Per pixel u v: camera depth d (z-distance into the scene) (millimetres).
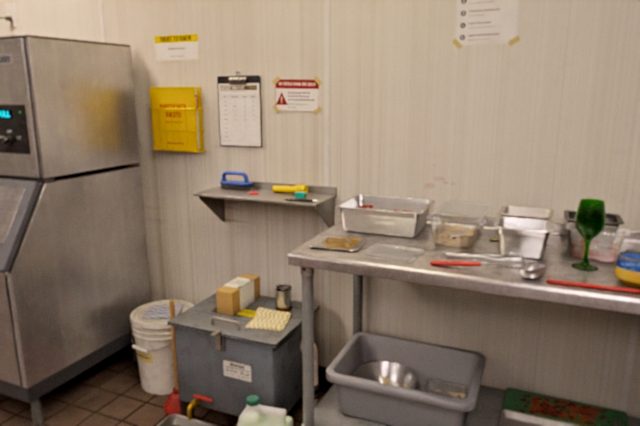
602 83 1827
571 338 2042
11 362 2222
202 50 2458
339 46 2185
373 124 2193
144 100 2656
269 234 2513
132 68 2646
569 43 1843
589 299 1397
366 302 2375
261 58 2342
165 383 2545
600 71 1822
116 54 2495
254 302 2406
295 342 2207
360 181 2268
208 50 2445
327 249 1787
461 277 1529
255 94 2381
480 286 1509
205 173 2593
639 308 1352
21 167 2228
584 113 1868
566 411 1978
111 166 2527
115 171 2553
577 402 2036
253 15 2315
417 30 2044
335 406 2041
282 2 2248
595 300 1391
